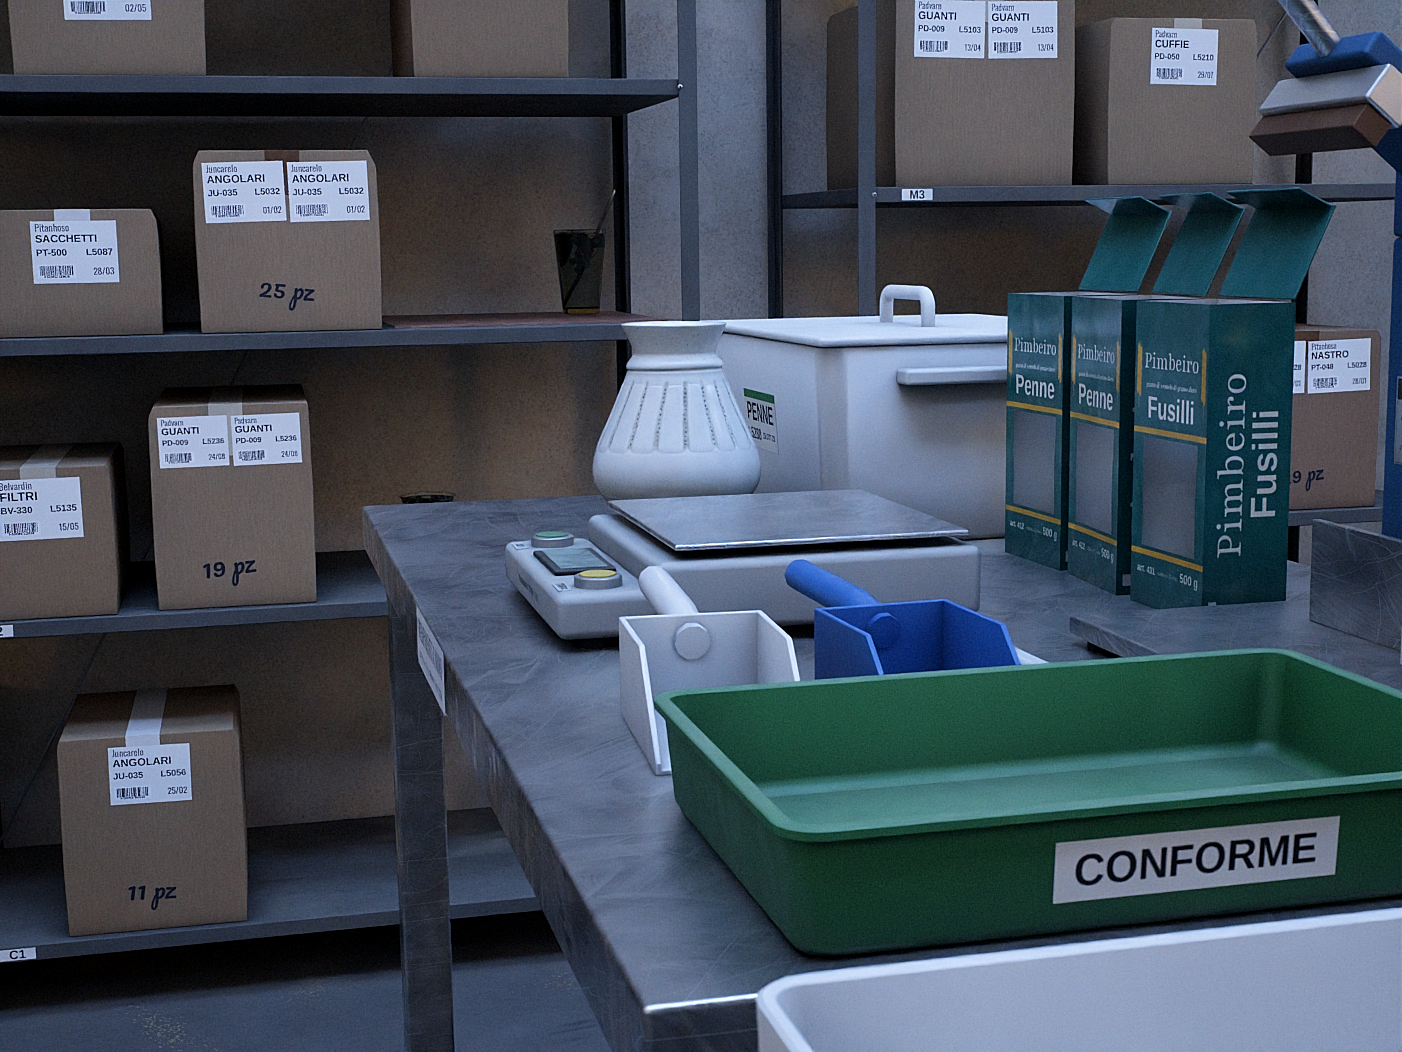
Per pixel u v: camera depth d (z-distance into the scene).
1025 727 0.859
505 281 3.337
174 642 3.288
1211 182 3.058
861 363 1.472
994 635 0.954
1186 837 0.665
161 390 3.222
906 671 1.012
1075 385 1.349
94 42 2.620
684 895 0.712
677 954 0.653
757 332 1.612
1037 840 0.651
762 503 1.315
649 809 0.820
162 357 3.215
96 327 2.690
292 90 2.681
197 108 2.942
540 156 3.320
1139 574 1.261
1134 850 0.661
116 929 2.807
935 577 1.179
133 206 3.169
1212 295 3.671
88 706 2.953
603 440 1.457
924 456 1.503
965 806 0.808
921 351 1.482
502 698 1.024
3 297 2.653
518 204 3.323
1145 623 1.108
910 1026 0.404
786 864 0.642
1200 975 0.419
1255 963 0.422
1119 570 1.289
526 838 0.842
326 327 2.750
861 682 0.839
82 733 2.789
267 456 2.762
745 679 0.993
